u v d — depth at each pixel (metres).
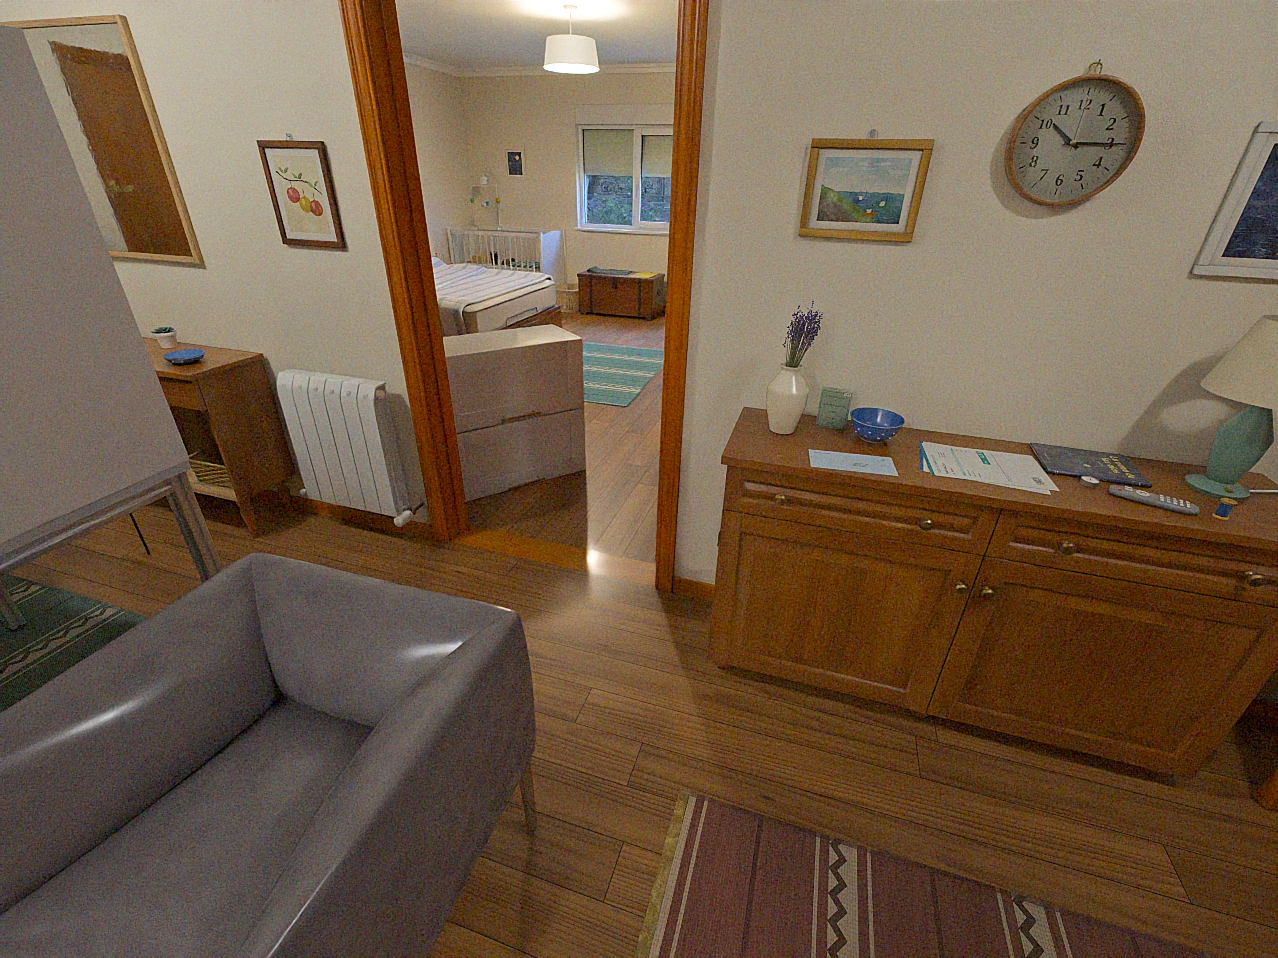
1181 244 1.387
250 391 2.421
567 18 4.339
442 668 1.033
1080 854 1.458
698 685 1.913
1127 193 1.375
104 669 1.009
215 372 2.252
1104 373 1.554
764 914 1.318
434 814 0.926
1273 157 1.267
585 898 1.343
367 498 2.464
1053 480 1.466
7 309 1.076
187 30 1.910
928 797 1.584
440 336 2.307
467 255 7.265
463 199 7.106
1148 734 1.554
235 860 0.936
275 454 2.586
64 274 1.152
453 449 2.501
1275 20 1.185
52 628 2.068
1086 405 1.600
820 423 1.744
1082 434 1.636
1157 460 1.589
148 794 1.023
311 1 1.749
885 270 1.603
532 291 5.081
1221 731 1.486
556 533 2.699
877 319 1.665
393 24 1.826
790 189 1.585
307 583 1.226
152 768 1.017
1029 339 1.571
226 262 2.294
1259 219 1.319
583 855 1.427
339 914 0.734
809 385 1.809
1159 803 1.584
